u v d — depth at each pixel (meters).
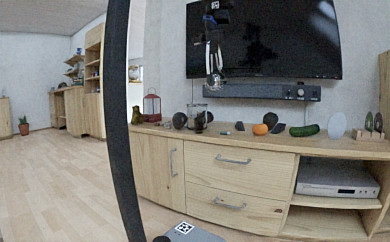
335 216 0.655
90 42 2.230
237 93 0.994
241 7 0.918
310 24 0.752
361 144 0.506
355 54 0.704
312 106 0.883
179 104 1.309
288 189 0.599
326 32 0.716
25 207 0.699
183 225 0.660
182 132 0.814
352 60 0.721
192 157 0.788
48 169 1.327
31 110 2.852
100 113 2.310
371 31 0.615
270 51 0.889
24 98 2.663
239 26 0.946
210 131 0.831
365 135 0.534
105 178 1.338
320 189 0.604
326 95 0.834
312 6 0.721
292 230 0.643
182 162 0.819
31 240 0.475
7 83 2.219
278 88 0.881
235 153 0.688
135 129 0.932
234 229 0.810
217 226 0.842
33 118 2.910
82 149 2.043
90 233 0.688
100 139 2.517
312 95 0.799
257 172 0.653
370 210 0.501
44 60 3.003
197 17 1.063
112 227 0.773
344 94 0.778
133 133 0.960
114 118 0.298
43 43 2.880
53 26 2.685
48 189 0.996
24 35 2.367
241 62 0.977
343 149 0.481
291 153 0.582
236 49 0.979
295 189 0.678
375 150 0.421
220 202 0.751
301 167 0.802
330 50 0.726
